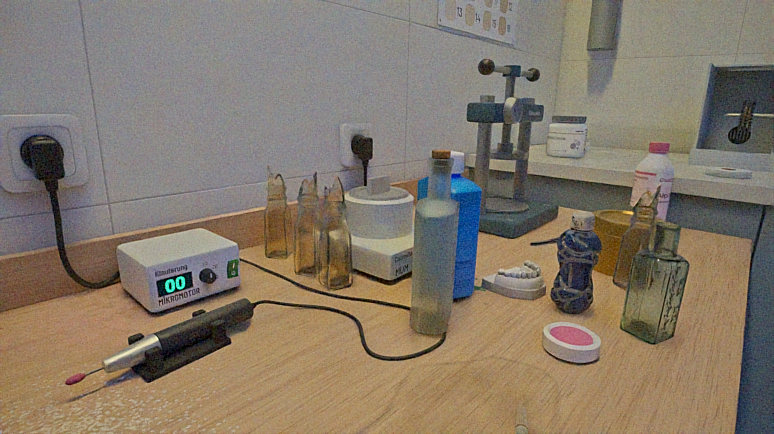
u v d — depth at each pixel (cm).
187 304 48.2
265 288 52.8
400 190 63.2
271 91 67.3
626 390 34.7
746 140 115.6
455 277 48.9
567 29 150.0
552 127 112.9
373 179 59.9
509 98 74.0
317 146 76.4
